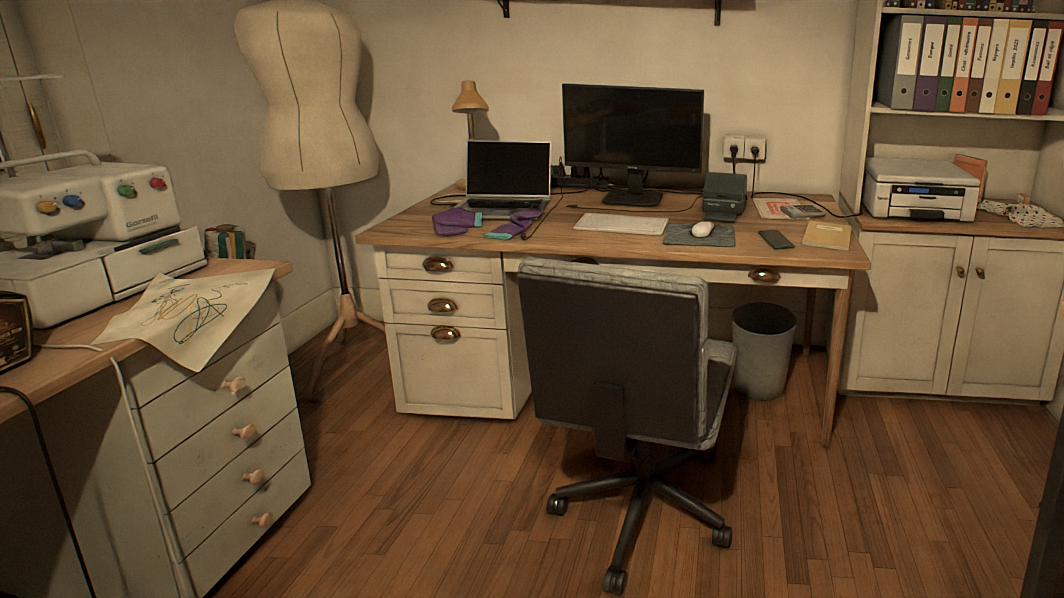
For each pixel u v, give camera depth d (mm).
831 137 2237
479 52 2192
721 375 1496
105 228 1202
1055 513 1116
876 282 1956
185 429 1207
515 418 1922
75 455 1144
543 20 2150
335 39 1832
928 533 1549
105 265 1159
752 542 1497
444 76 2222
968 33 1790
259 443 1394
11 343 953
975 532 1560
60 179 1141
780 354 2026
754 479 1710
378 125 2287
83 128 1593
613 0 2121
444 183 2346
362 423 1880
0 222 1075
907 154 2206
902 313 1985
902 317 1989
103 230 1204
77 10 1521
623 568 1411
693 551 1464
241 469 1349
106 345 1036
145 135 1695
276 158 1811
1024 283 1938
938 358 2021
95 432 1127
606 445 1224
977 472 1776
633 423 1216
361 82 2241
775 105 2210
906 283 1953
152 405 1137
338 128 1896
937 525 1576
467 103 1888
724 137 2210
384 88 2244
